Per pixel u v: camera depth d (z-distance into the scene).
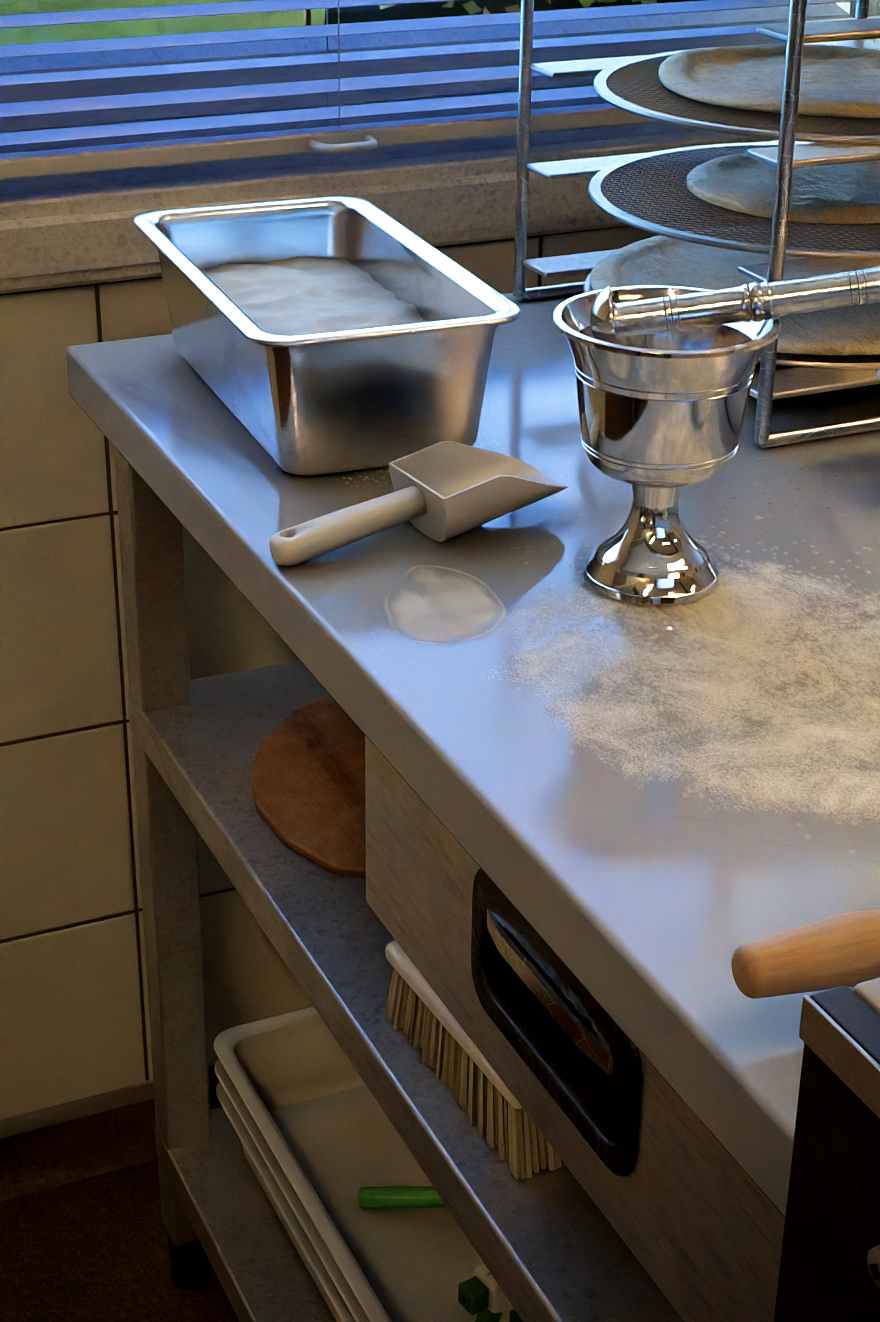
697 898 0.869
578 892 0.872
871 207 1.419
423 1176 1.699
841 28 1.267
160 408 1.407
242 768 1.532
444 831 1.026
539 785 0.952
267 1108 1.773
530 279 1.829
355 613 1.117
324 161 1.794
